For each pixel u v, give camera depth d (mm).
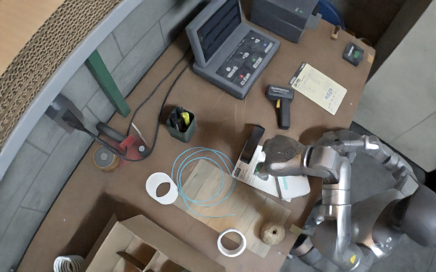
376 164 1852
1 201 649
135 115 1014
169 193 817
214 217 895
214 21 914
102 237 688
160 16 965
